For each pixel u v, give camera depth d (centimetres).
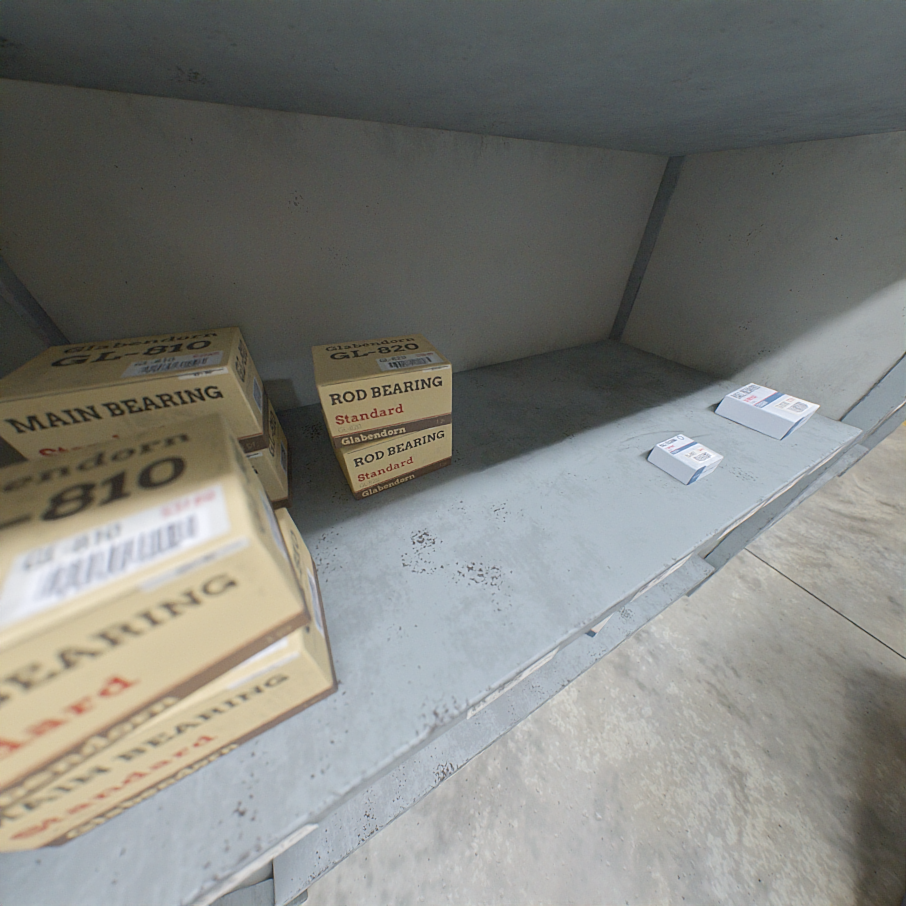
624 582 24.8
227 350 23.4
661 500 31.8
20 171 25.0
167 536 10.2
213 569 10.3
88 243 28.7
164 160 28.0
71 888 13.5
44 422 18.7
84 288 30.1
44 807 12.1
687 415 44.9
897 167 35.1
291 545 19.0
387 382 25.5
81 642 8.9
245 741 16.9
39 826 12.6
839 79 20.7
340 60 18.8
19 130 24.0
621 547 27.3
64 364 21.1
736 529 60.3
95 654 9.4
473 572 25.3
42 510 11.1
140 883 13.6
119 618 9.2
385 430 28.3
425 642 21.2
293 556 18.6
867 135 36.1
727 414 44.1
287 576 13.5
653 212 56.9
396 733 17.5
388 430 28.5
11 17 14.8
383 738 17.4
